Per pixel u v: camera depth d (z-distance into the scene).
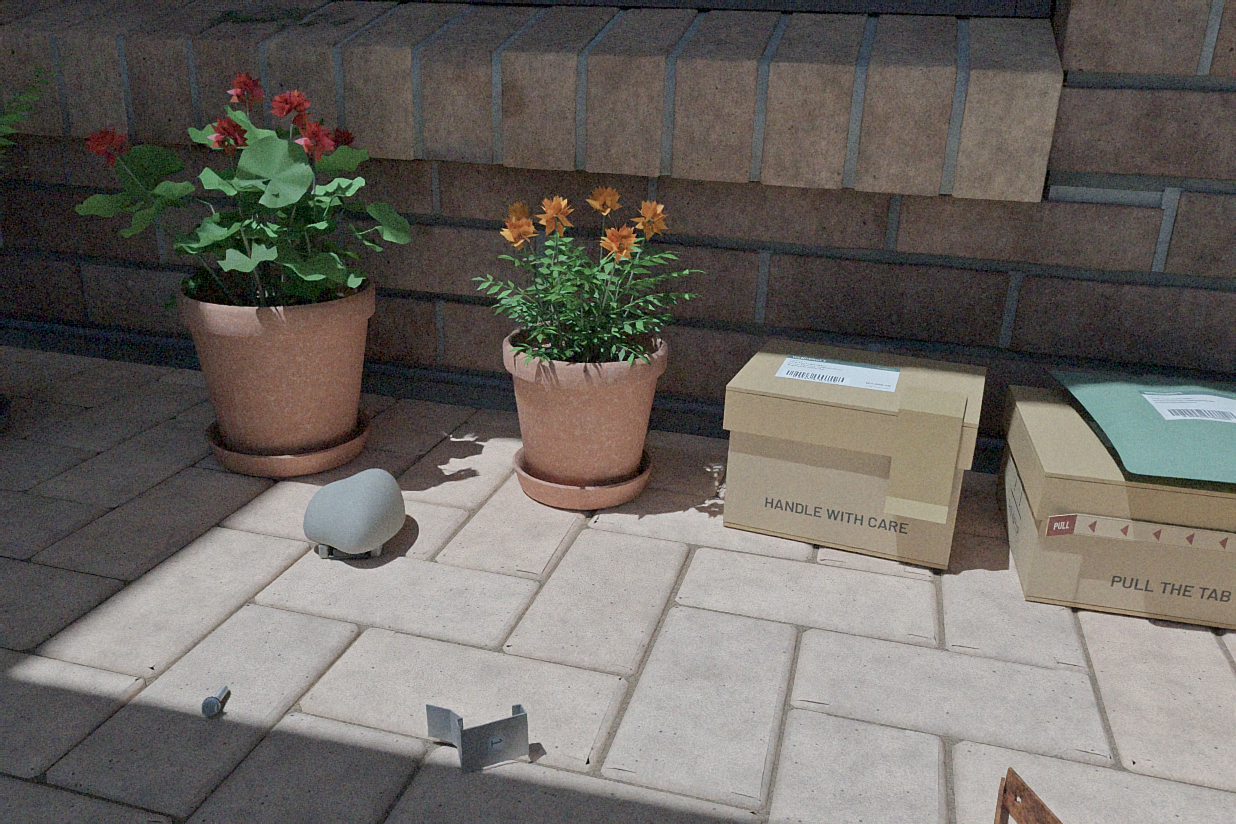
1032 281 0.949
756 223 0.999
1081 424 0.832
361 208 0.990
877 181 0.920
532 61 0.966
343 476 0.955
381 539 0.798
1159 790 0.580
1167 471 0.698
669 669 0.677
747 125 0.933
